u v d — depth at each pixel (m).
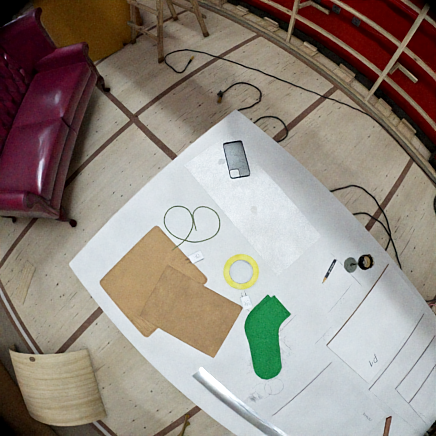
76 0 1.294
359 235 0.939
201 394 0.811
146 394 1.468
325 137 1.872
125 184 1.779
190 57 2.045
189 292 0.885
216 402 0.805
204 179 0.977
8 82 1.252
